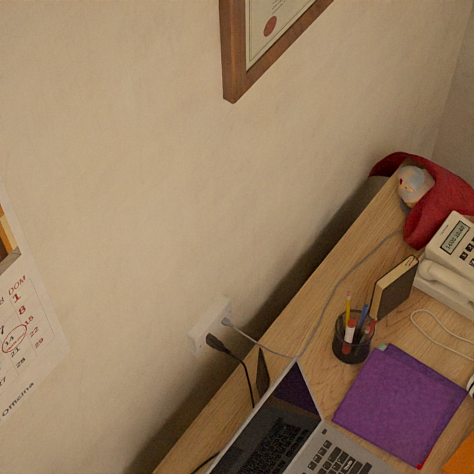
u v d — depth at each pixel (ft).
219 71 4.347
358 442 6.093
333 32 5.291
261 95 4.903
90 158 3.784
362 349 6.211
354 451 6.017
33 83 3.207
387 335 6.503
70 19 3.192
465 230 6.729
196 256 5.330
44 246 3.844
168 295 5.284
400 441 6.046
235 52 4.214
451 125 8.692
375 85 6.469
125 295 4.786
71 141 3.599
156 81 3.905
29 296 3.928
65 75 3.339
